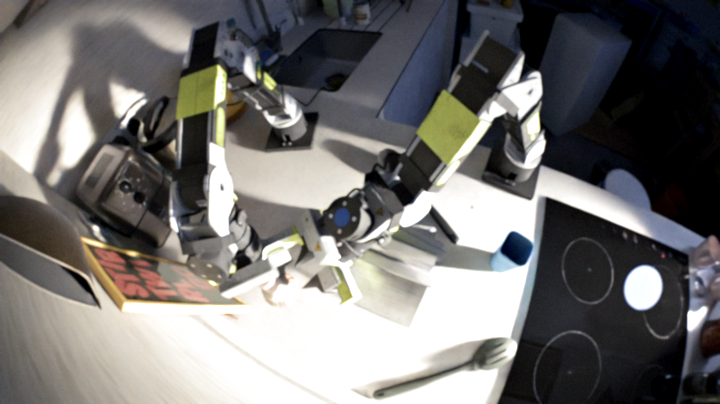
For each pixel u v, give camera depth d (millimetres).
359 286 538
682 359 277
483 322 476
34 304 118
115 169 480
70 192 533
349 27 1106
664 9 1454
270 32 987
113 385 123
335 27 1124
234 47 373
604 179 906
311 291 559
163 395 159
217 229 313
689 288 356
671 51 1189
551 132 1753
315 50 1193
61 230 171
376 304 522
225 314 513
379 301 521
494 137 1792
